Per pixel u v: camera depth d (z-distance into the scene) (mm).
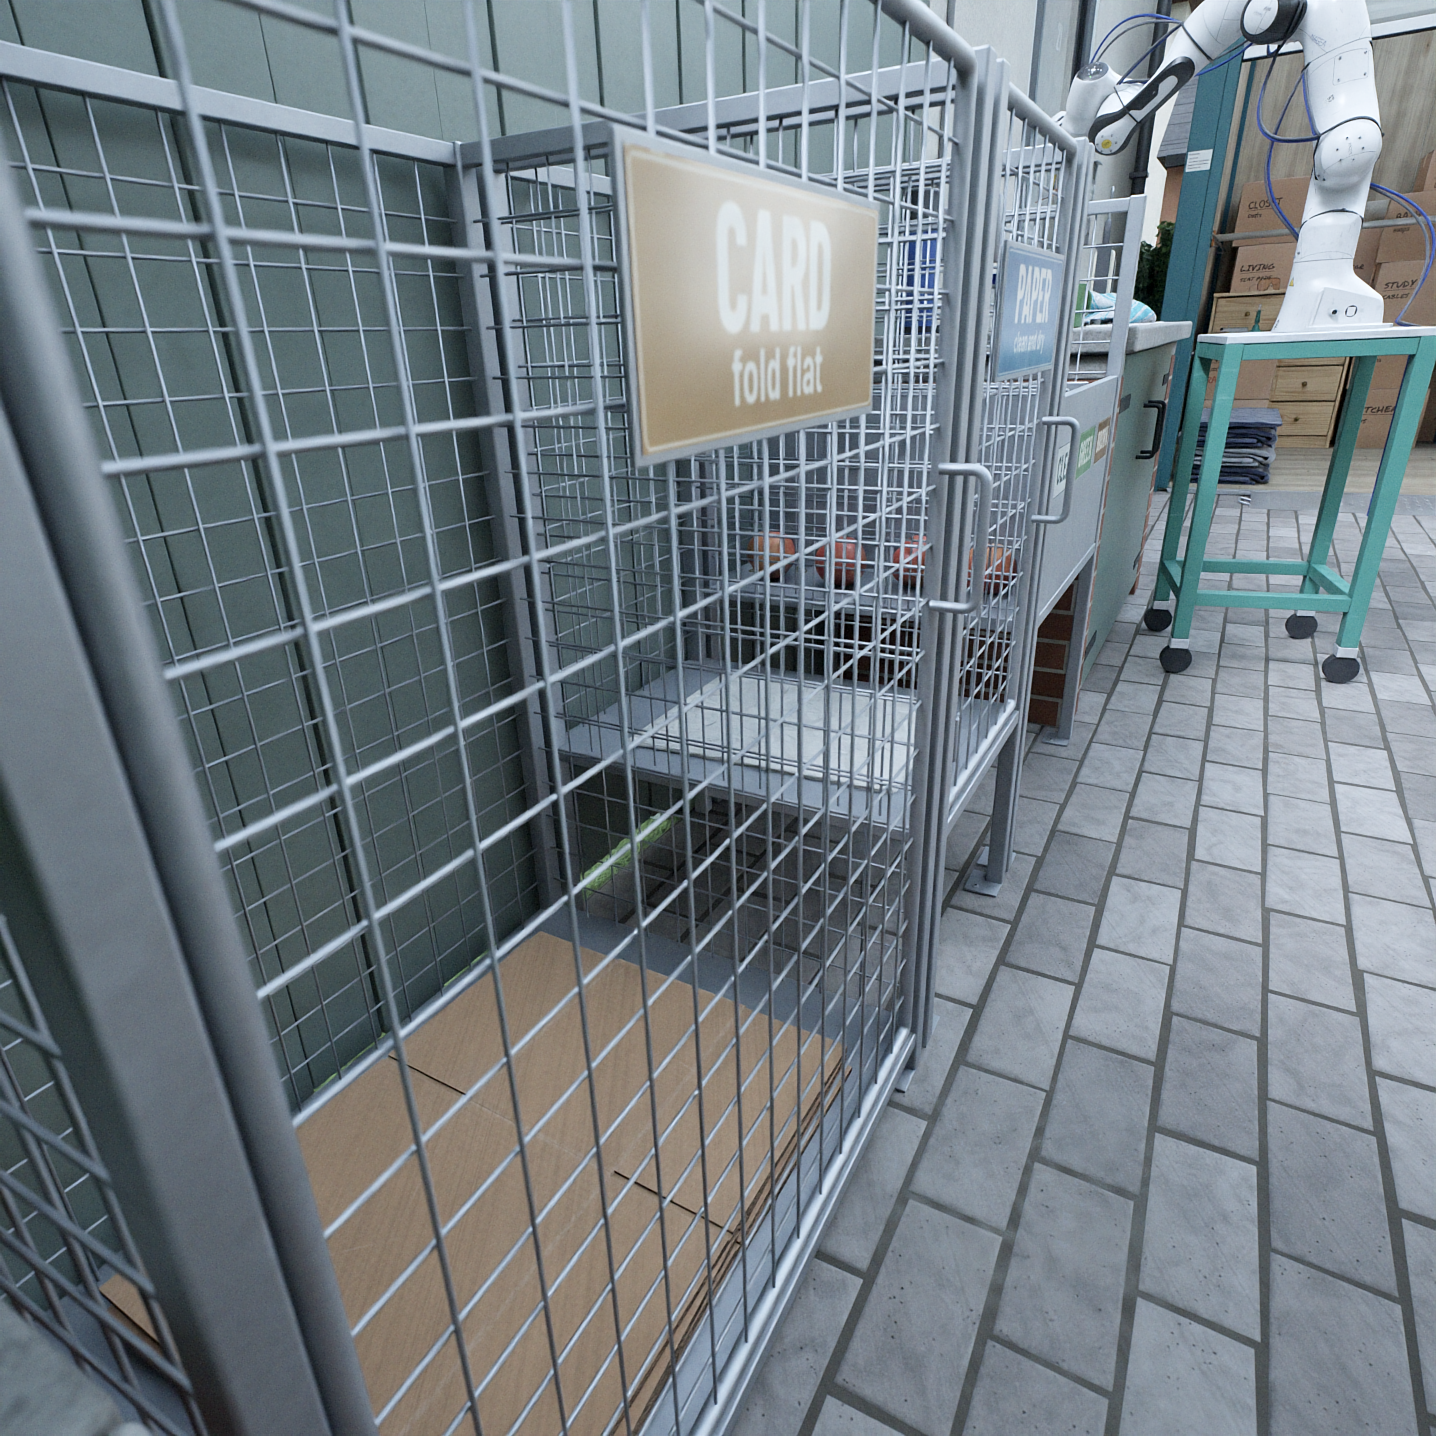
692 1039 1000
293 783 893
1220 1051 1087
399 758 301
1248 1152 955
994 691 2009
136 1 699
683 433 398
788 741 1215
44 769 197
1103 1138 976
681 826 1628
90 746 204
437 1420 658
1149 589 2971
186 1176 244
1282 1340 782
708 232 389
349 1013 1049
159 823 228
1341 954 1246
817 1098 925
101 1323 349
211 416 796
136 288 696
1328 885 1393
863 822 986
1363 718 1965
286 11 229
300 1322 303
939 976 1226
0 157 179
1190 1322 799
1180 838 1535
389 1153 874
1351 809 1606
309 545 896
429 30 927
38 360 188
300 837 949
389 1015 314
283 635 257
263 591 866
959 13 2214
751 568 1649
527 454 1088
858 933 1320
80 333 669
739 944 1306
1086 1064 1074
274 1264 276
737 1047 598
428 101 935
